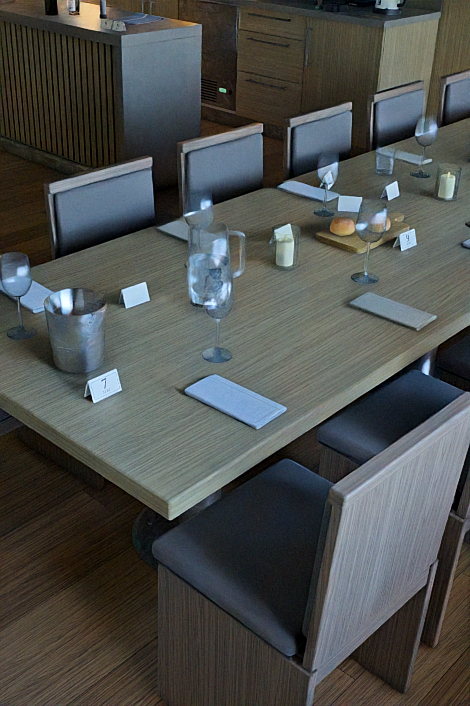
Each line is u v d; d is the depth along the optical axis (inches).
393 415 90.19
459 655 86.77
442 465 64.94
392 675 82.43
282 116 239.40
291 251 94.89
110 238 113.34
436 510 68.47
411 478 61.31
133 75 187.08
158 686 80.78
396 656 81.09
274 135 247.00
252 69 240.81
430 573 74.32
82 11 207.82
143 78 189.46
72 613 90.13
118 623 89.13
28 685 82.16
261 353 79.03
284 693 66.32
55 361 75.37
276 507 76.77
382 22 207.84
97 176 109.54
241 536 73.34
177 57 194.65
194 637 73.00
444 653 86.93
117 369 75.83
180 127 203.13
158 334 81.63
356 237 102.46
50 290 89.24
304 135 137.07
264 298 89.03
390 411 90.83
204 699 75.46
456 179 124.97
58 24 193.23
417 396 93.56
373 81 216.05
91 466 65.96
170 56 193.00
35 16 199.39
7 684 82.19
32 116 214.22
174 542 72.46
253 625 65.89
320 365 77.44
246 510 76.30
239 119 253.88
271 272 94.73
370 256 99.40
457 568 97.55
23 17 200.83
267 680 67.37
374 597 66.53
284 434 68.71
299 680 64.31
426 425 61.55
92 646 86.44
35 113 212.94
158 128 198.05
